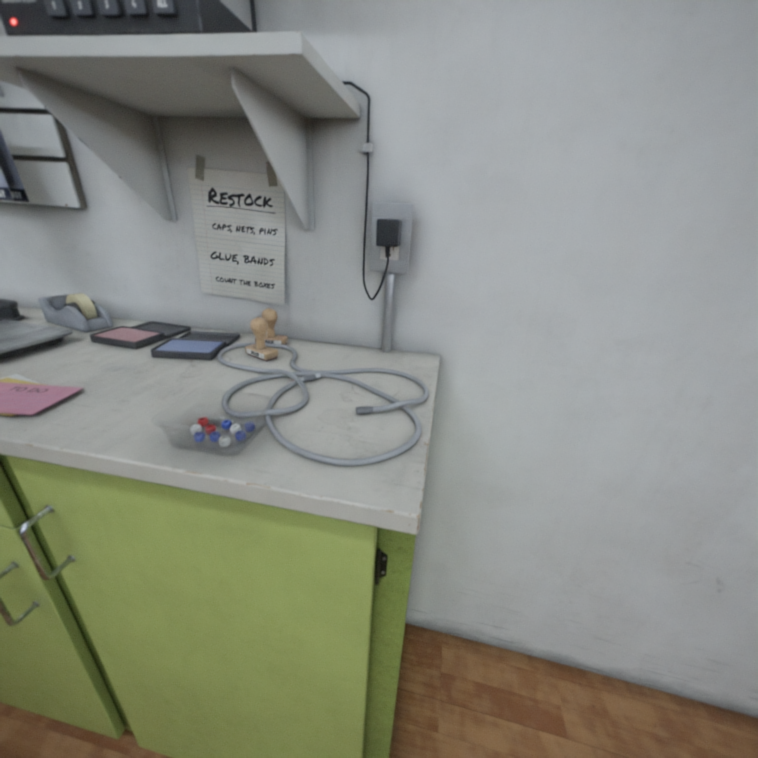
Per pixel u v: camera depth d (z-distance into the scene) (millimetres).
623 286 615
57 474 449
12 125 706
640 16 486
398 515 333
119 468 389
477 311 682
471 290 668
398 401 518
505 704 937
